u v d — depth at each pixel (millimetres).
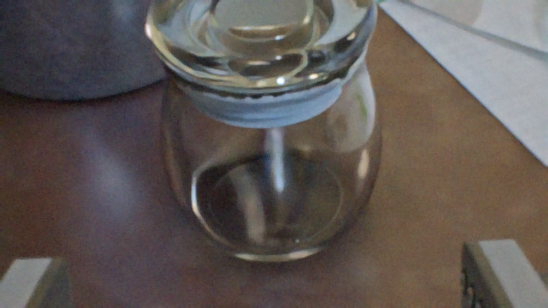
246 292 369
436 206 392
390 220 389
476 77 440
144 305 367
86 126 434
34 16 412
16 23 417
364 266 374
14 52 428
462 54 451
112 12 415
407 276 370
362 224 388
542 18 460
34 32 418
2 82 446
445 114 427
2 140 430
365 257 377
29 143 428
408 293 365
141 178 411
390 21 471
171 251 384
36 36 419
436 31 463
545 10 463
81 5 409
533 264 370
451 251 377
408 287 367
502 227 383
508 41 455
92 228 394
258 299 367
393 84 441
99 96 442
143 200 402
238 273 375
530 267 148
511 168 404
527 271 147
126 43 427
